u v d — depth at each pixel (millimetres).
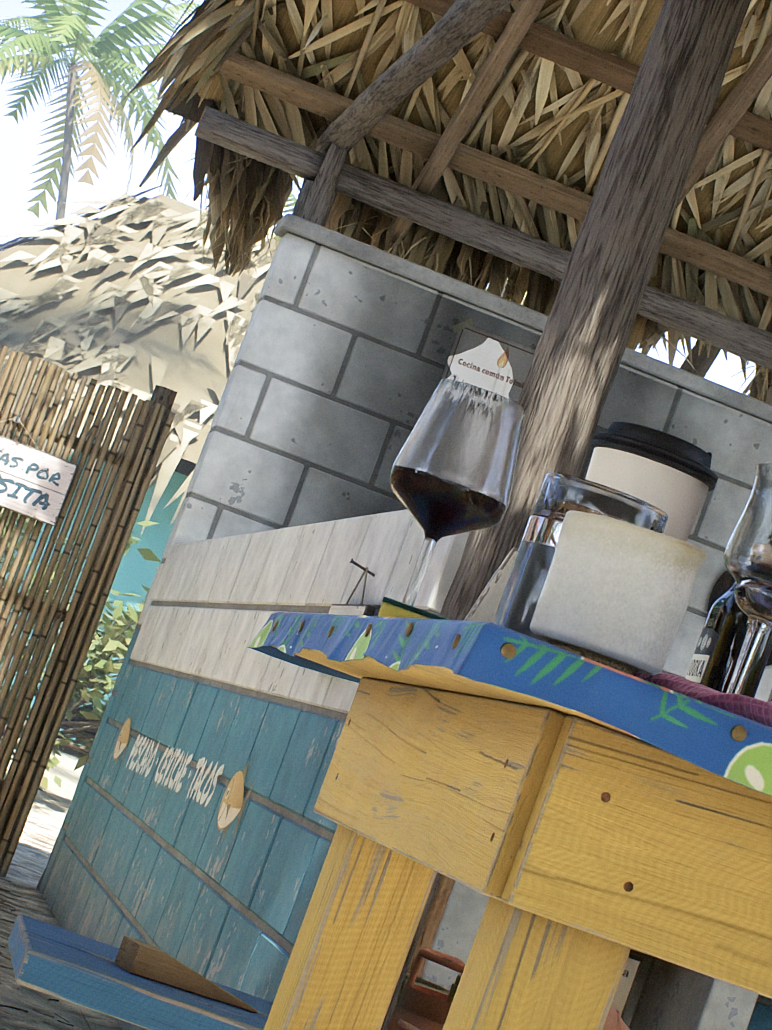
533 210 9010
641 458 1768
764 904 1515
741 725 1445
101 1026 5748
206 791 5867
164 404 8754
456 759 1683
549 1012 1513
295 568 5802
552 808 1495
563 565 1512
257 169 9124
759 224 8892
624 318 4222
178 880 5780
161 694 7283
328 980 2007
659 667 1513
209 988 2356
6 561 8587
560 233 9110
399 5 8395
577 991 1516
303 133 8985
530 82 8500
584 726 1499
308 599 5478
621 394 8723
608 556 1496
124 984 2247
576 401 4194
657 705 1438
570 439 4191
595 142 8676
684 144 4252
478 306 8650
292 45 8698
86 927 7002
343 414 8566
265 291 8536
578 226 9032
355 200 9084
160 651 7673
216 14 8581
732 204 8842
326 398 8561
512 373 8662
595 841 1499
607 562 1496
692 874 1508
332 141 8697
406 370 8602
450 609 4195
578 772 1498
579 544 1507
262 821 5042
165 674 7373
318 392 8560
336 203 9084
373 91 7925
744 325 9006
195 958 5201
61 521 8626
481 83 8392
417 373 8608
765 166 8658
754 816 1515
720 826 1512
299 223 8531
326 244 8548
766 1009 8760
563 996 1514
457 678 1574
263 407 8522
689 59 4251
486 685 1532
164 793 6506
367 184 8778
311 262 8566
